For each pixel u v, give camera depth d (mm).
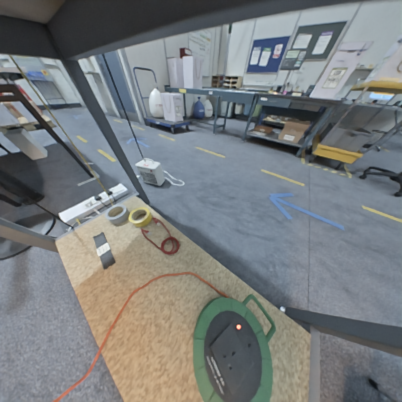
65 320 427
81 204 794
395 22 1677
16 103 1820
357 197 1086
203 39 2660
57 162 1275
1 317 415
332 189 1160
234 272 581
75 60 301
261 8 83
